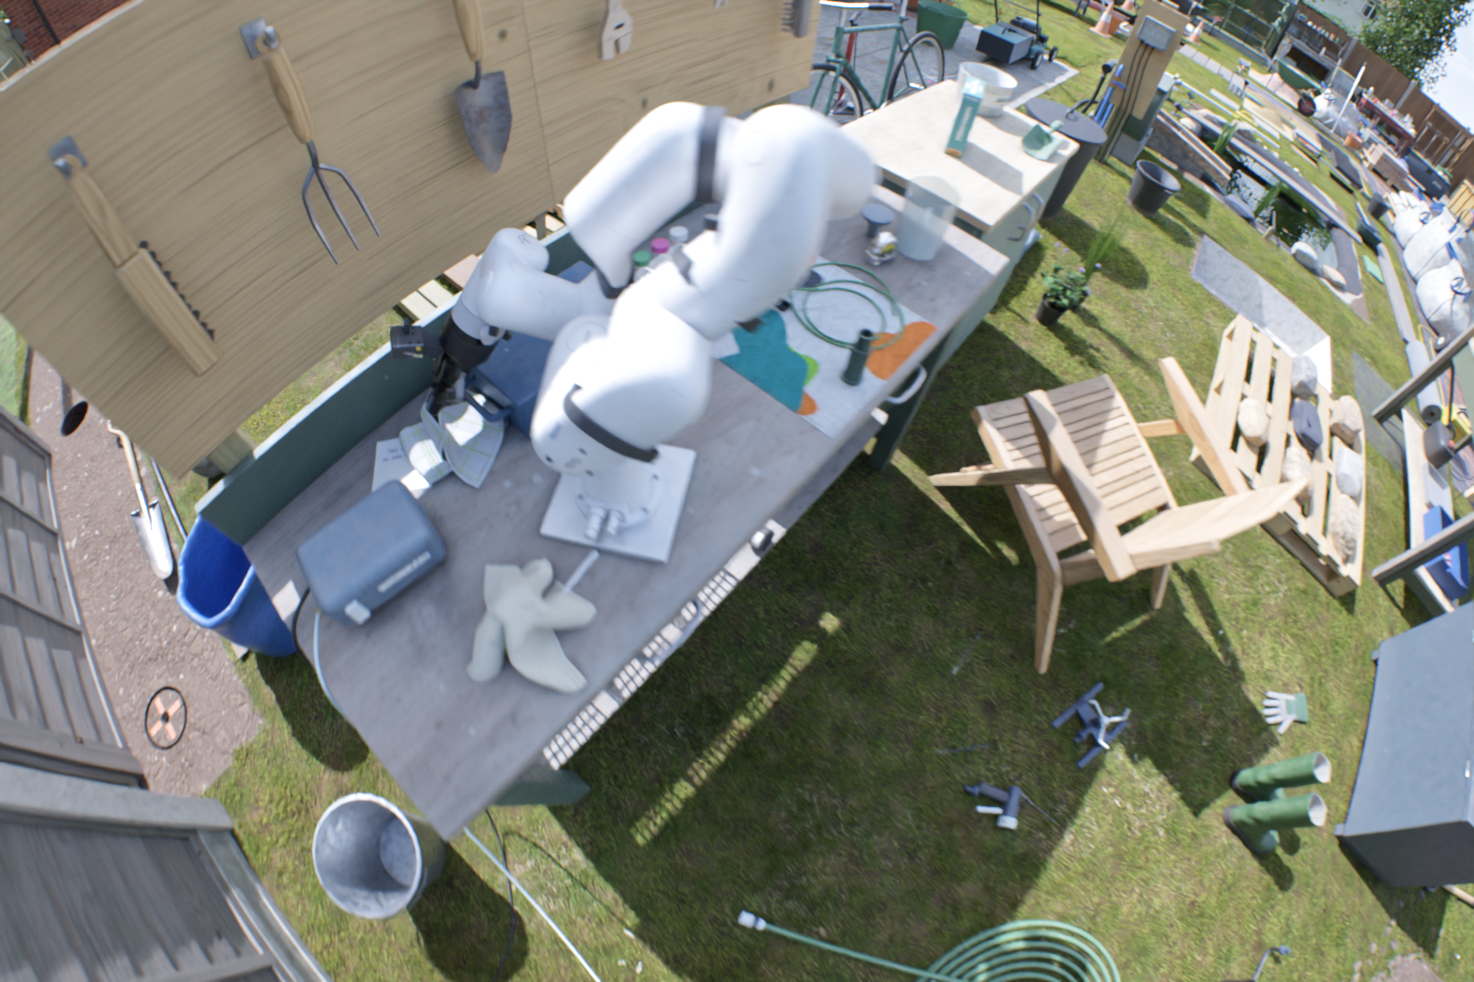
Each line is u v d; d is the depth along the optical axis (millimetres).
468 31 526
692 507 852
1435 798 952
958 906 1311
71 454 1810
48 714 1029
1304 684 1605
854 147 426
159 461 585
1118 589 1773
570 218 506
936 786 1474
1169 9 2181
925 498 1900
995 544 1832
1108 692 1594
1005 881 1345
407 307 2060
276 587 753
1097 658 1657
